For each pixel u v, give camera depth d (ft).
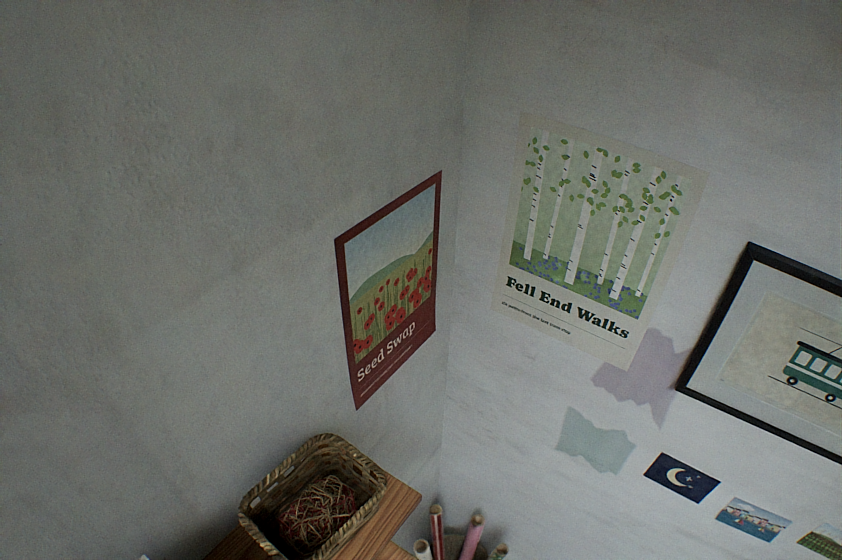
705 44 1.724
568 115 2.276
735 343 2.293
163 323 1.483
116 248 1.244
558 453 3.745
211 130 1.373
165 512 1.765
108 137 1.102
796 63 1.537
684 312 2.453
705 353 2.437
